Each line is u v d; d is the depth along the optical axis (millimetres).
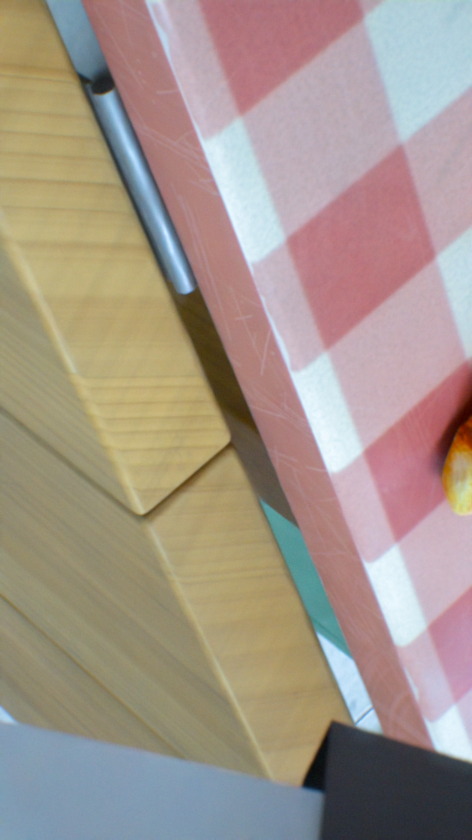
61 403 532
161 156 475
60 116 473
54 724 876
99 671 725
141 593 600
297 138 468
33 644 791
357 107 475
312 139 471
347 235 491
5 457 622
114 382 519
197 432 545
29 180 476
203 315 909
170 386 532
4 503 666
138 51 446
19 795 57
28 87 464
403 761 62
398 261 506
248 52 448
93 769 59
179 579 566
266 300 486
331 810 58
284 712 619
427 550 563
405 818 59
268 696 611
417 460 544
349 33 464
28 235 482
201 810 58
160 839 57
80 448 547
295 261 484
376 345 515
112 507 561
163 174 481
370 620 578
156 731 715
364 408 522
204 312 910
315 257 488
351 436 524
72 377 512
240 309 499
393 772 61
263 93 456
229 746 641
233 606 584
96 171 487
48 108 470
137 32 440
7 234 479
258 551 581
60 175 481
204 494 557
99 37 458
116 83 468
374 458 533
